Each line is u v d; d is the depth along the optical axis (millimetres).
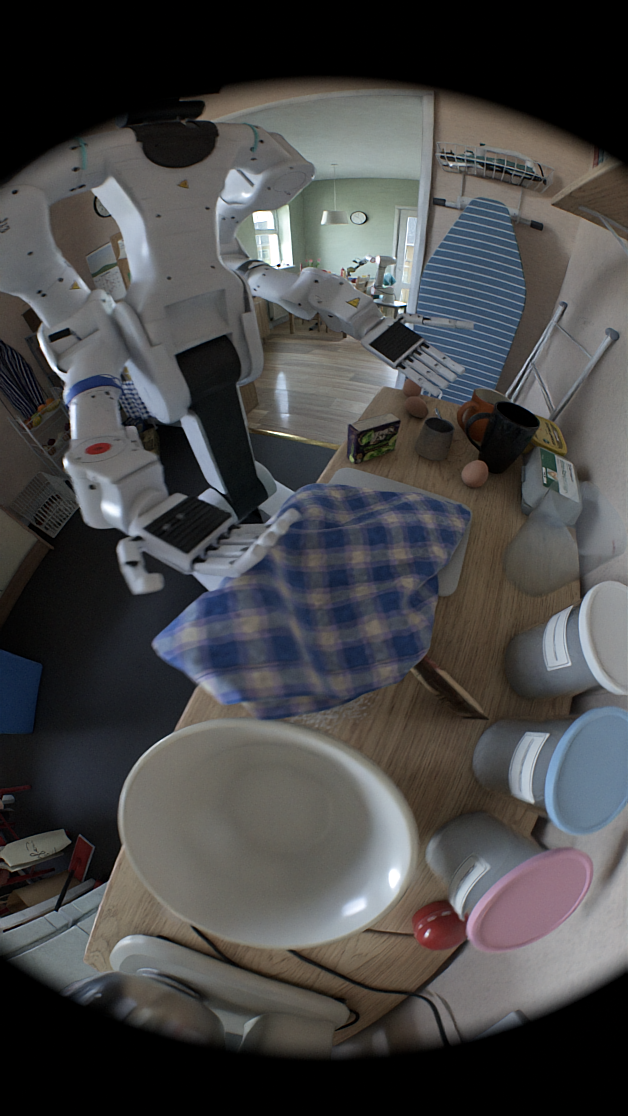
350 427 421
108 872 618
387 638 262
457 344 843
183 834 184
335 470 470
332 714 296
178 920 145
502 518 420
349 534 316
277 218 2044
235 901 137
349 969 108
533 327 696
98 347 277
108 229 528
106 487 238
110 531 1544
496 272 520
